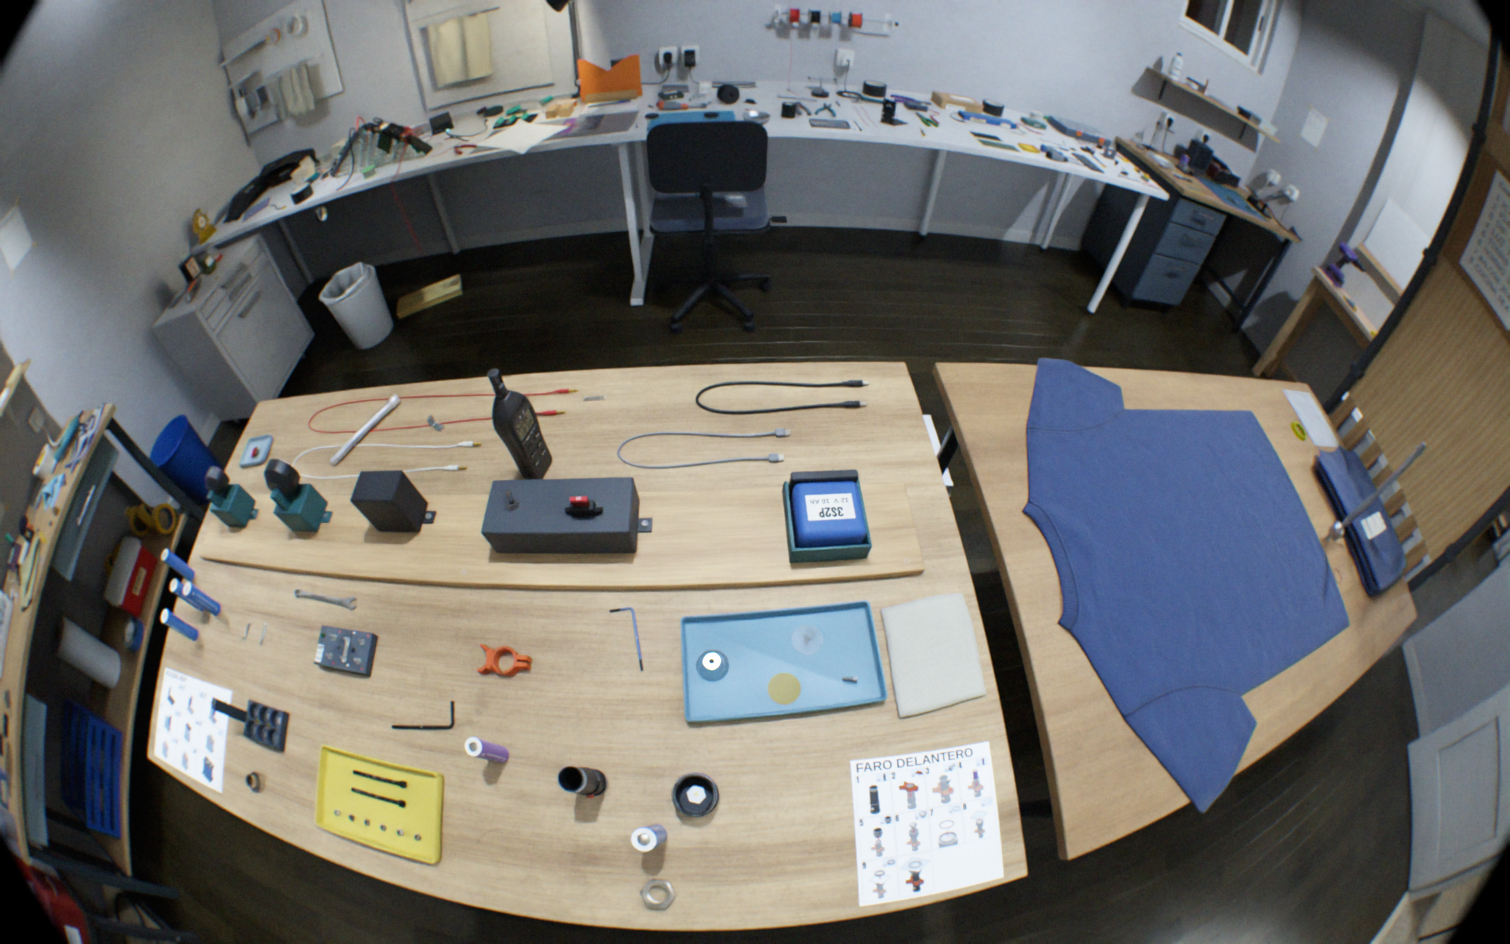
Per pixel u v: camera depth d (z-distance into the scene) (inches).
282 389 69.05
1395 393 22.94
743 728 18.35
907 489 25.21
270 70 49.60
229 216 54.55
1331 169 51.64
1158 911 28.53
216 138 49.46
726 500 24.02
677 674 19.57
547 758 17.08
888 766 17.41
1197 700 17.65
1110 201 85.53
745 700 18.93
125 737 22.36
